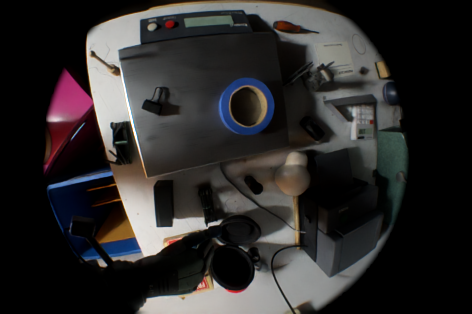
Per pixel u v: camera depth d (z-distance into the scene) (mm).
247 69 326
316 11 393
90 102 552
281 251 498
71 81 520
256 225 388
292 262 514
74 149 689
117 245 681
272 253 491
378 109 494
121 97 336
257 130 326
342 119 451
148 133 308
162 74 295
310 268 474
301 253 520
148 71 289
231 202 431
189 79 307
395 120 527
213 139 336
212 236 222
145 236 398
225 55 313
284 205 468
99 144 932
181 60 298
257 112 346
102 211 910
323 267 389
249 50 321
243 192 434
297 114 429
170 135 317
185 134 322
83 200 769
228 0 356
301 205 456
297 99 422
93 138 793
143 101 296
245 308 391
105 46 309
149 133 308
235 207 436
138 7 1013
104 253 151
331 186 420
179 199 401
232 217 392
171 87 303
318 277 434
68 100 530
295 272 474
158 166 322
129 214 381
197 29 306
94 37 298
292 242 501
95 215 836
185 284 180
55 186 531
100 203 798
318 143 459
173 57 294
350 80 450
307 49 406
